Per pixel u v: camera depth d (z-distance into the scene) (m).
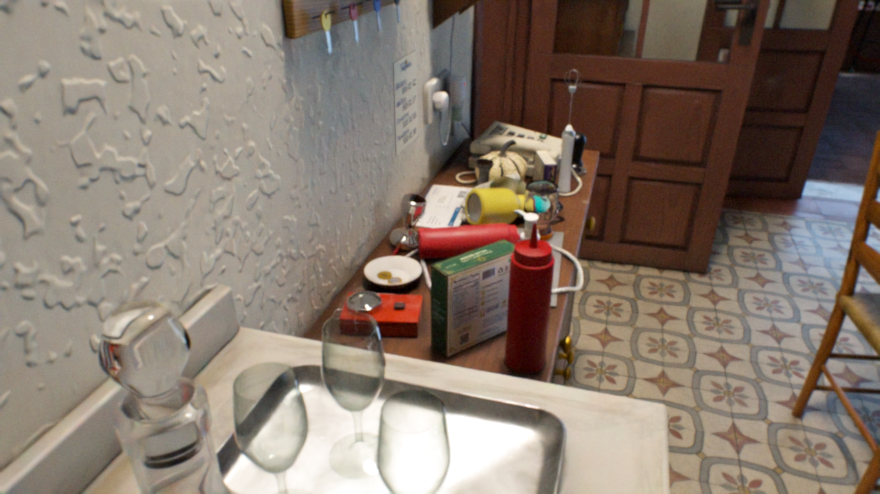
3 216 0.440
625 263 2.757
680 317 2.414
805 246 2.944
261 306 0.798
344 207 1.005
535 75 2.471
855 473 1.754
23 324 0.468
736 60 2.286
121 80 0.526
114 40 0.513
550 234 1.185
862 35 6.182
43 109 0.459
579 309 2.451
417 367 0.668
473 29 1.636
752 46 2.253
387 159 1.163
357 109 1.000
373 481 0.530
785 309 2.473
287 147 0.805
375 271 1.057
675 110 2.416
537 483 0.531
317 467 0.542
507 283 0.895
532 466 0.547
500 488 0.526
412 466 0.545
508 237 1.105
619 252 2.738
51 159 0.471
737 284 2.634
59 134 0.475
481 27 1.667
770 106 3.190
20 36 0.434
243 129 0.706
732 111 2.369
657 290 2.583
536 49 2.425
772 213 3.260
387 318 0.912
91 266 0.523
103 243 0.532
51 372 0.499
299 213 0.861
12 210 0.446
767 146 3.287
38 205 0.466
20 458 0.473
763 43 3.051
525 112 2.548
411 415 0.599
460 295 0.844
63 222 0.490
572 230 1.232
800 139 3.254
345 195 1.002
